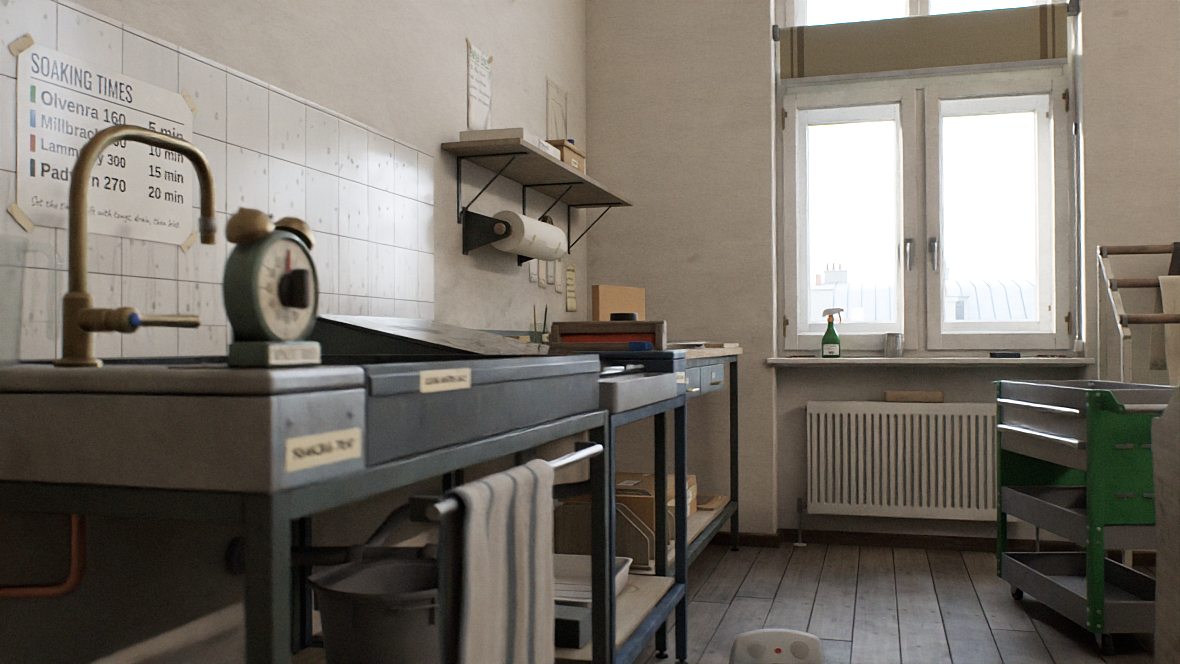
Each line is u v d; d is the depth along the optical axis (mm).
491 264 3504
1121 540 2822
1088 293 4033
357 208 2579
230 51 2088
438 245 3081
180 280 1918
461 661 1146
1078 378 4169
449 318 3157
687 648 2791
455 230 3206
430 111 3031
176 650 1913
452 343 2197
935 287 4321
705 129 4491
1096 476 2814
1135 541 2822
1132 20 3990
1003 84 4245
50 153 1611
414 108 2925
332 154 2461
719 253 4470
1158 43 3962
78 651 1675
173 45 1900
